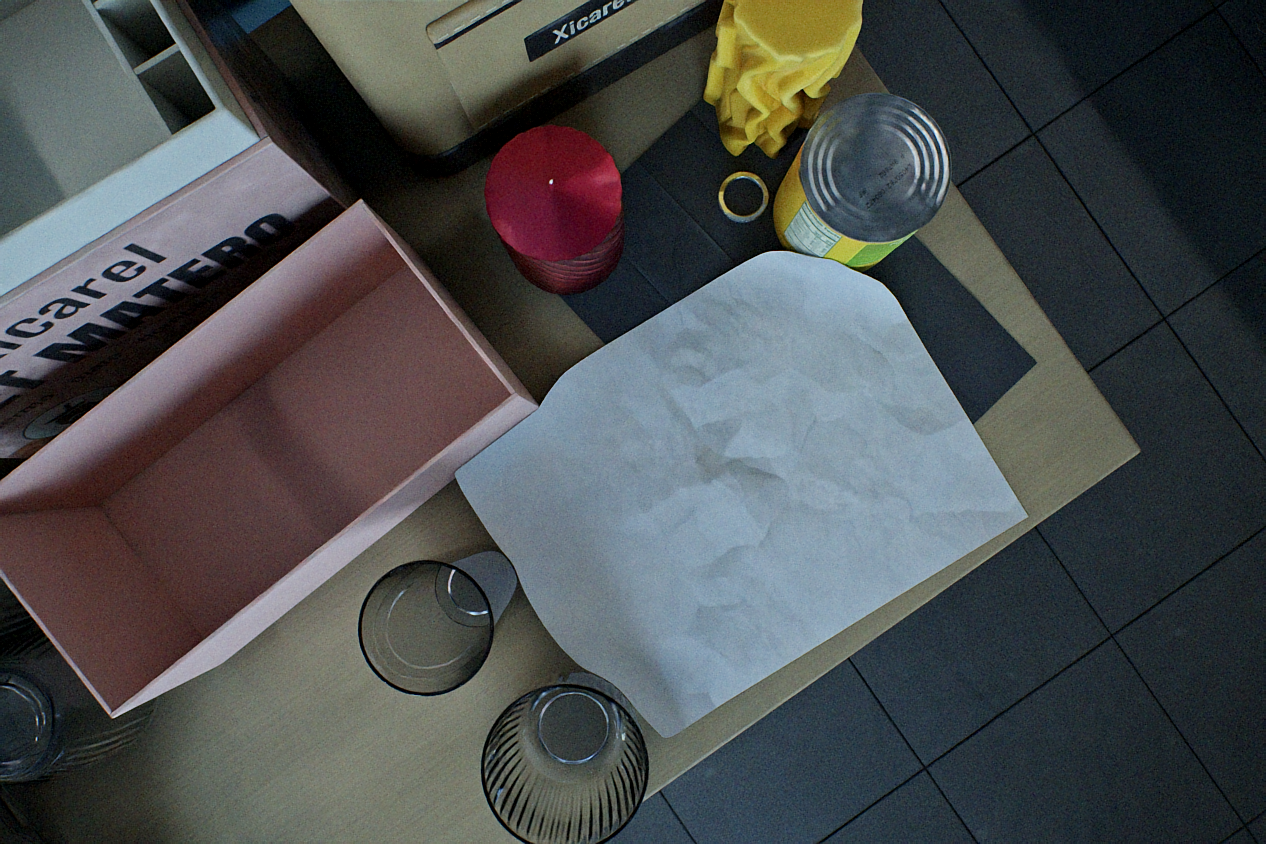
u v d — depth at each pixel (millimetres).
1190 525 1374
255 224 478
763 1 475
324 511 612
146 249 438
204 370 538
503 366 560
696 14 590
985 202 1385
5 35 437
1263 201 1389
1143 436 1377
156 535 611
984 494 619
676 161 624
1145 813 1361
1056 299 1382
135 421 533
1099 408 623
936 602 1367
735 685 614
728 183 620
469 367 616
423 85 485
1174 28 1396
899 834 1356
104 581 556
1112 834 1359
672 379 619
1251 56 1397
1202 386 1380
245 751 610
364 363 615
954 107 1389
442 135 554
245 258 509
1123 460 622
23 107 436
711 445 618
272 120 450
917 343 621
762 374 619
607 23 522
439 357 616
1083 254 1384
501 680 613
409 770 611
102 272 435
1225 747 1365
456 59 467
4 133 436
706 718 614
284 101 535
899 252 623
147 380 497
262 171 433
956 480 619
